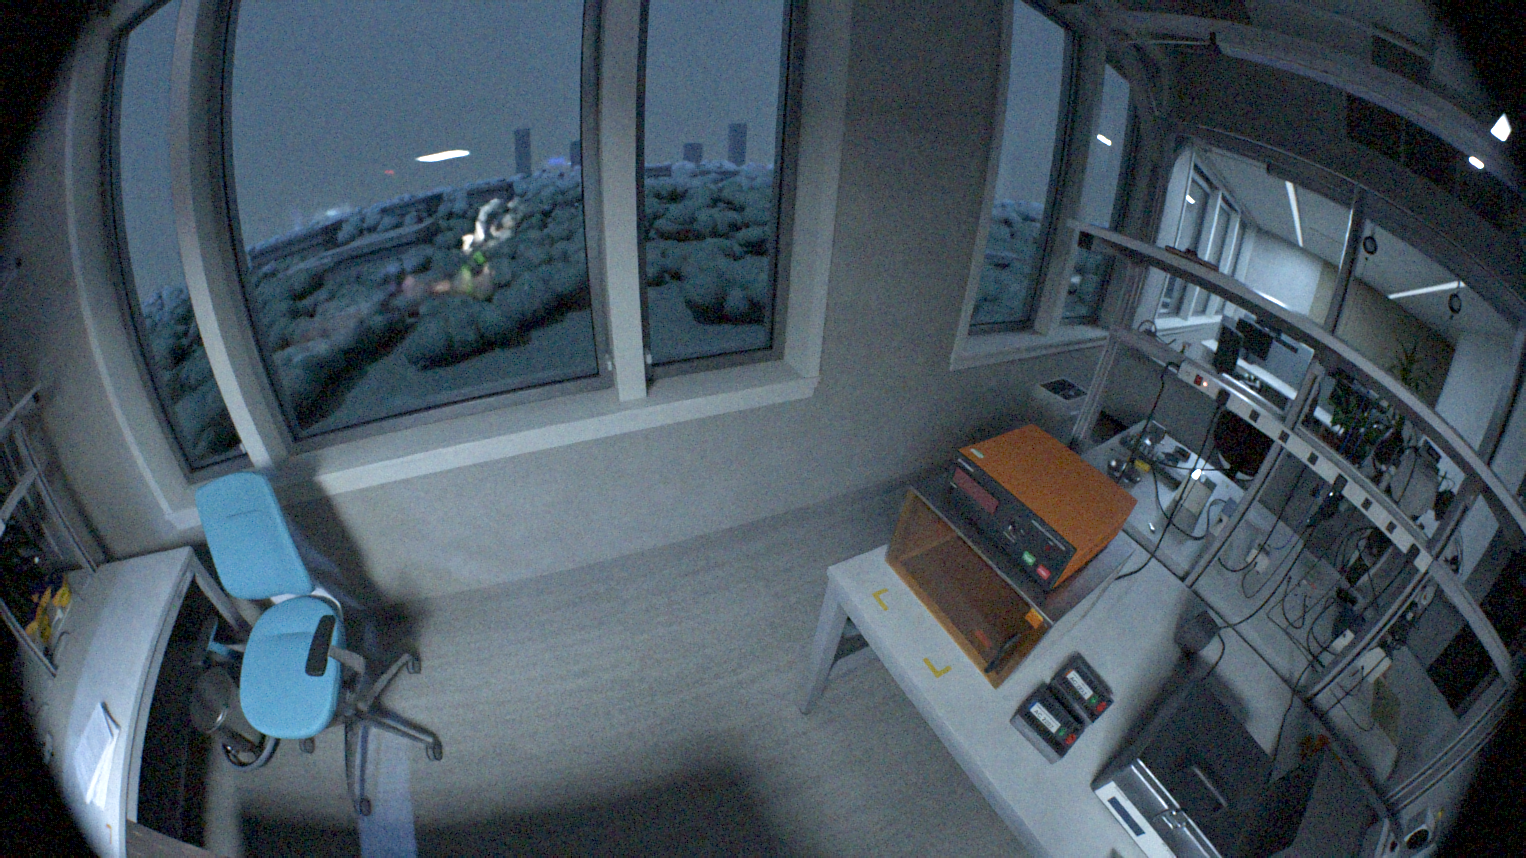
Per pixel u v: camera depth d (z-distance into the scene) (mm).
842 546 2180
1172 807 359
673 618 1779
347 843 649
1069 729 619
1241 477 1848
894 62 1274
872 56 1236
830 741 1357
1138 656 763
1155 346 947
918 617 913
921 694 761
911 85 1348
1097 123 1857
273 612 855
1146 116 684
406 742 1085
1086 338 2721
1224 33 291
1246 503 763
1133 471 1344
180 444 817
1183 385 2660
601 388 1674
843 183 1472
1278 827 203
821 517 2349
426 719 1191
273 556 830
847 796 1178
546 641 1605
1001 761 618
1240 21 1128
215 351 749
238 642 1073
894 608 934
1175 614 844
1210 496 1162
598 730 1324
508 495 1528
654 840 1013
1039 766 596
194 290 619
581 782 1146
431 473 1341
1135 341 1007
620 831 1022
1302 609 732
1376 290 2547
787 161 1511
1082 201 2120
